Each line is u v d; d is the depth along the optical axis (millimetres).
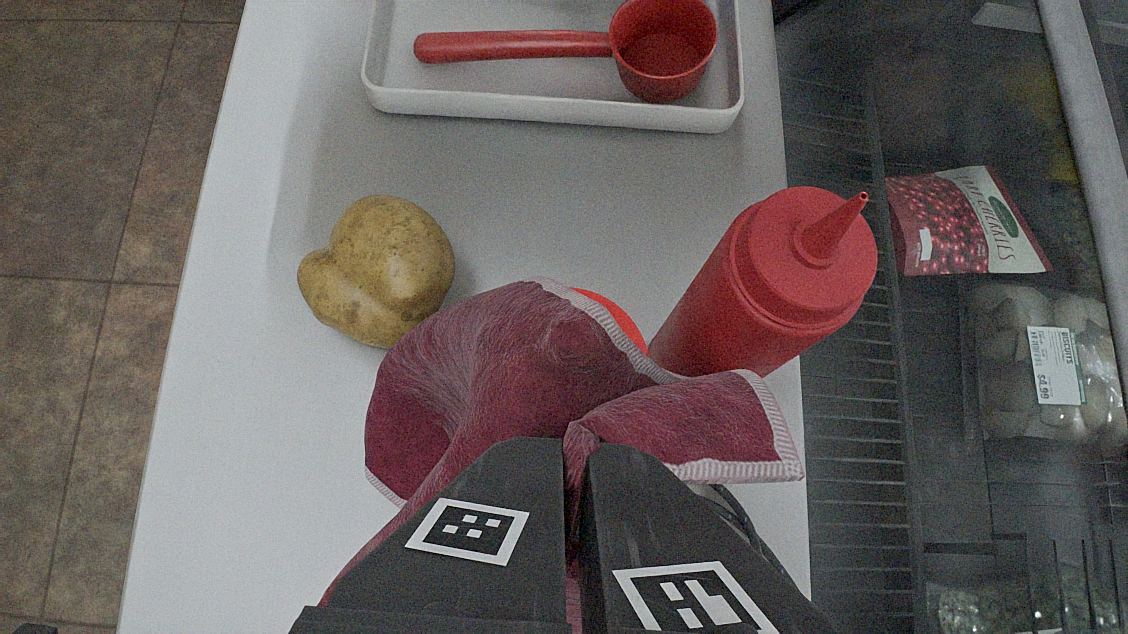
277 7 450
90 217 1335
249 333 385
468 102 411
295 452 367
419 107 418
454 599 100
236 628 340
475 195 416
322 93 432
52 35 1459
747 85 448
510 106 413
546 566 109
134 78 1433
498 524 120
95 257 1311
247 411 372
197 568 347
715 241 414
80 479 1189
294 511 358
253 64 437
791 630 99
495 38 416
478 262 403
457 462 214
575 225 413
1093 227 437
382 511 360
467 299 278
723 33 452
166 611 340
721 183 425
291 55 440
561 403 203
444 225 409
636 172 425
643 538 120
